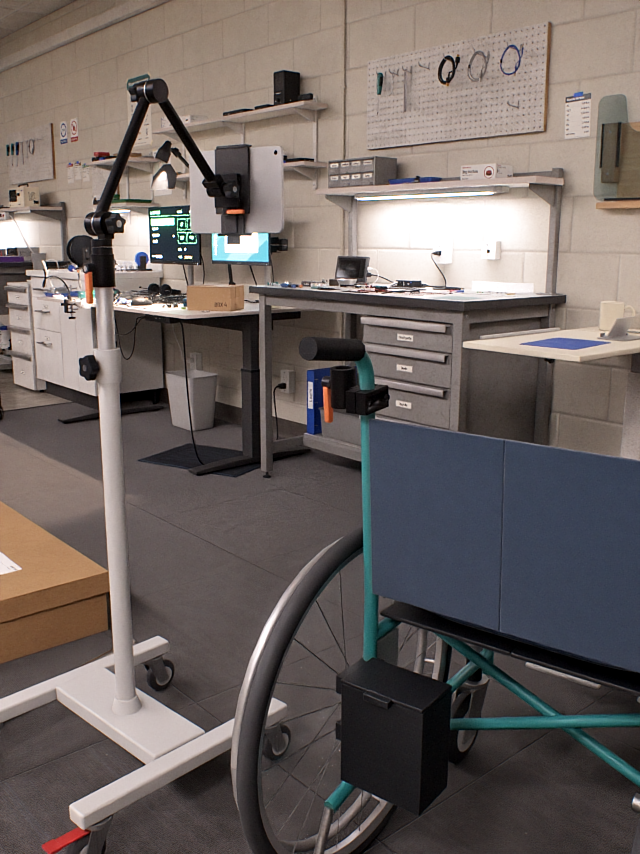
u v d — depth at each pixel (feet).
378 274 11.853
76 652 7.081
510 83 10.231
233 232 5.697
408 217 11.939
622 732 5.929
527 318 10.098
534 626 3.605
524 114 10.146
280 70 13.597
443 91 11.034
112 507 5.098
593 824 4.975
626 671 3.687
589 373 10.077
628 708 6.238
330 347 3.557
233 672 6.774
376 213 12.411
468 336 9.204
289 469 12.810
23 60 20.913
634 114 9.168
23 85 21.341
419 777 3.756
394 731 3.799
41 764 5.542
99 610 7.405
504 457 3.508
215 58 14.897
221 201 5.645
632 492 3.195
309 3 12.854
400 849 4.777
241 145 5.549
